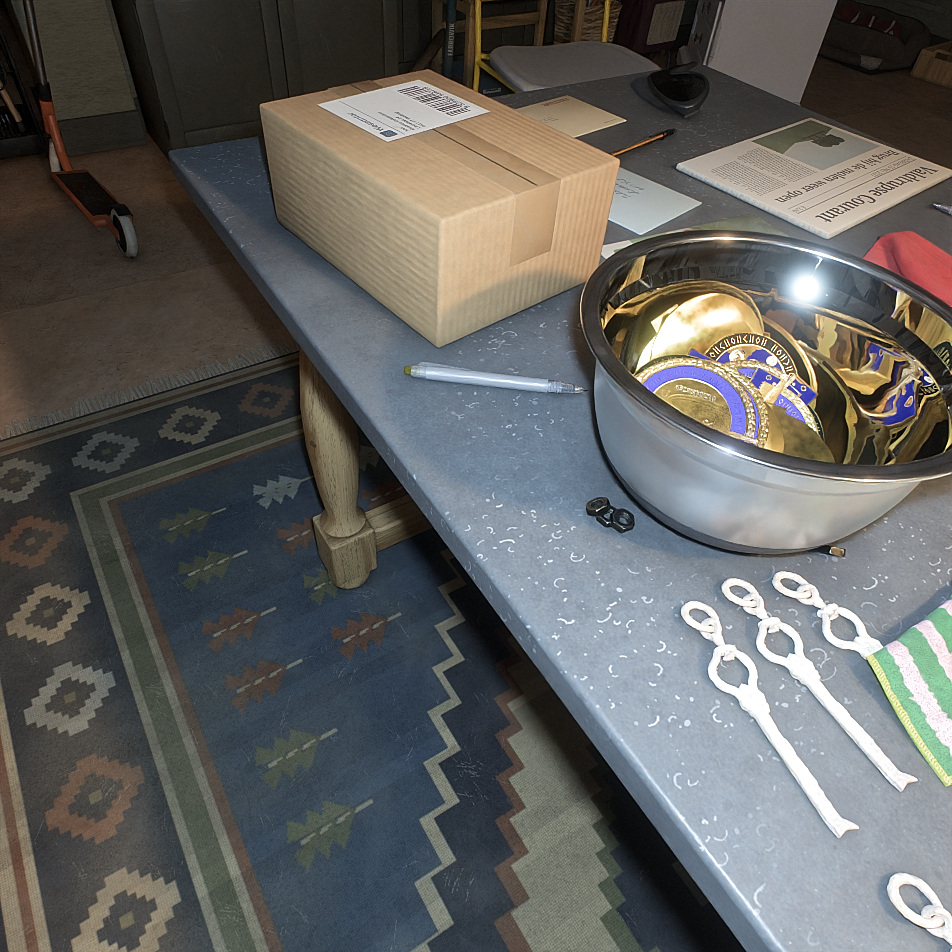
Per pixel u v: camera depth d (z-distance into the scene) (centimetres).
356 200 55.3
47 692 114.3
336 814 103.9
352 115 59.8
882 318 44.0
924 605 41.4
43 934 91.8
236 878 97.5
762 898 30.2
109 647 120.4
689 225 73.2
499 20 312.1
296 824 102.7
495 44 323.9
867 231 74.5
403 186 51.2
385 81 66.3
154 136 260.5
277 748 110.1
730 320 47.5
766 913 29.9
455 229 49.3
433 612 128.8
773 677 37.6
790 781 33.8
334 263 63.1
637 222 72.6
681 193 78.4
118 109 251.7
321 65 251.5
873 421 45.1
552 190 53.5
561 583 41.0
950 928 29.0
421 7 295.4
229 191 72.7
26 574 129.6
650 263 44.8
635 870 101.0
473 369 54.5
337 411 98.8
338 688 117.6
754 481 33.7
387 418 50.1
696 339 47.6
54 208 225.4
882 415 44.5
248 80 241.8
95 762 107.2
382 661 121.4
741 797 33.1
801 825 32.4
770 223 74.5
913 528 45.5
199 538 137.4
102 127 251.1
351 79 260.3
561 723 115.5
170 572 131.6
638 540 43.6
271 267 63.1
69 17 227.8
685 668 37.7
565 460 48.1
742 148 86.4
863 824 32.6
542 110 93.2
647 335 48.5
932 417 40.2
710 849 31.5
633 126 91.6
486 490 45.8
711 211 75.7
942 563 43.7
